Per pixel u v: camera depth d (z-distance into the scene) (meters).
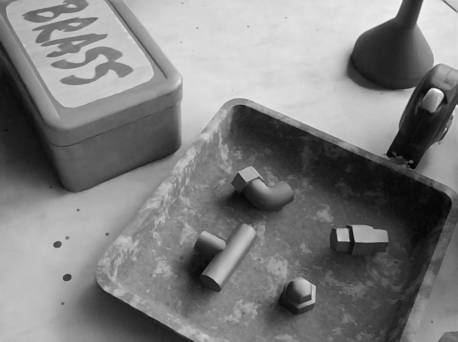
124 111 0.436
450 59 0.607
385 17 0.643
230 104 0.513
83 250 0.450
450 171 0.517
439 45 0.619
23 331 0.410
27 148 0.507
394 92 0.573
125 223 0.467
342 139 0.533
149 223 0.444
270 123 0.511
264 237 0.464
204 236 0.440
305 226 0.472
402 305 0.424
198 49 0.595
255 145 0.520
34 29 0.481
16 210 0.468
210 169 0.499
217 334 0.414
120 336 0.411
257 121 0.516
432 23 0.641
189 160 0.473
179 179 0.466
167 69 0.460
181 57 0.586
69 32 0.481
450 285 0.450
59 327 0.413
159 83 0.451
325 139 0.494
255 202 0.467
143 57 0.468
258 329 0.418
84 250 0.450
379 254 0.460
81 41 0.475
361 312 0.430
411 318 0.401
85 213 0.470
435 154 0.528
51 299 0.425
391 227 0.476
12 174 0.489
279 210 0.480
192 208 0.476
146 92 0.444
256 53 0.596
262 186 0.468
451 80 0.479
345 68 0.590
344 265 0.453
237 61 0.587
